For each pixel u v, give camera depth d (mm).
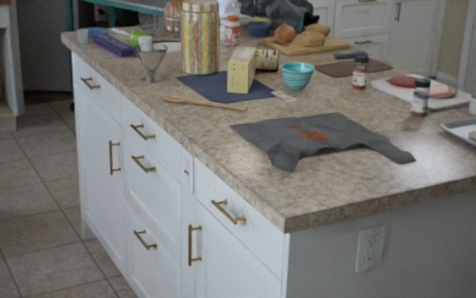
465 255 1923
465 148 1951
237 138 1973
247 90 2304
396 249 1797
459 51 5097
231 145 1928
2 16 4104
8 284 2956
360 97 2312
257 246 1773
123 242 2750
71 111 4793
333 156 1879
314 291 1723
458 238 1887
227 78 2448
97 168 2938
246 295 1890
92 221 3101
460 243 1897
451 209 1836
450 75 5209
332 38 2909
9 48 4204
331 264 1717
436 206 1807
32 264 3096
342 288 1761
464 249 1913
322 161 1848
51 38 4975
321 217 1616
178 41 2851
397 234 1780
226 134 1997
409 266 1841
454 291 1955
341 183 1733
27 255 3161
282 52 2762
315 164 1830
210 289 2096
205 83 2392
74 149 4224
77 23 4928
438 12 5136
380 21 4950
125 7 4254
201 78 2440
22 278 2998
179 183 2160
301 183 1728
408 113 2188
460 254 1913
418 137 2014
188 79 2427
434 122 2124
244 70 2281
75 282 2982
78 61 2912
